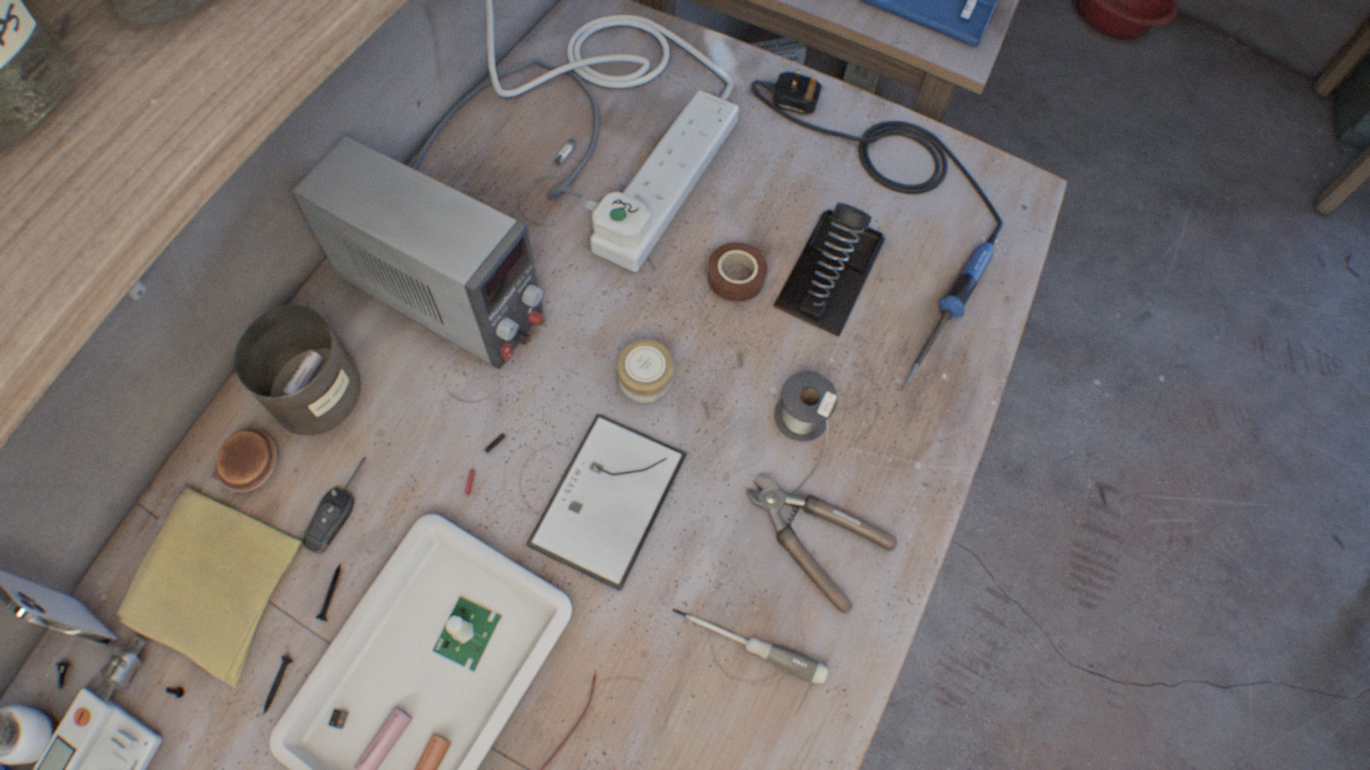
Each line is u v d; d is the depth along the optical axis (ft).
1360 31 7.136
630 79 3.326
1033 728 4.796
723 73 3.354
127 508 2.411
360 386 2.649
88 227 0.946
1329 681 4.917
